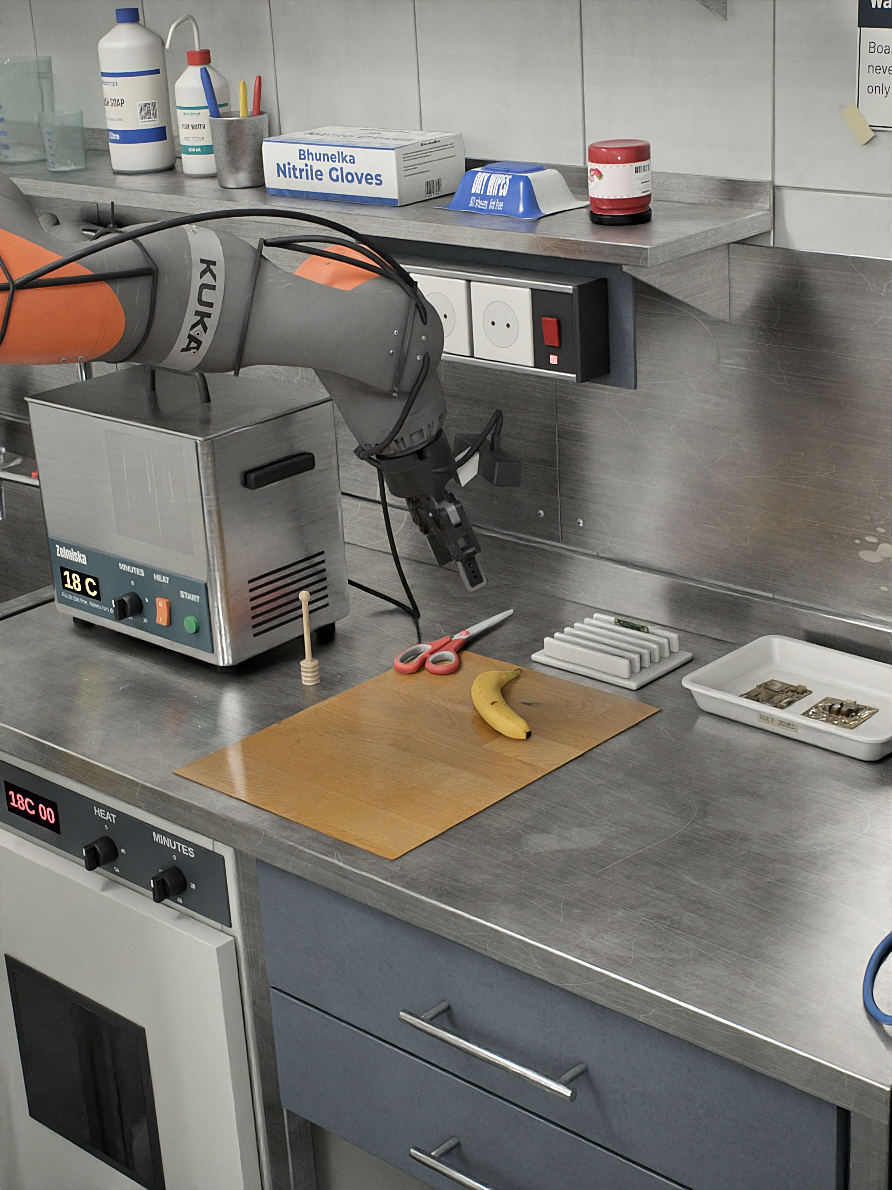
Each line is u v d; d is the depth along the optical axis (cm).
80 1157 237.0
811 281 207.2
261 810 194.6
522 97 227.3
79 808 218.4
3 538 309.9
